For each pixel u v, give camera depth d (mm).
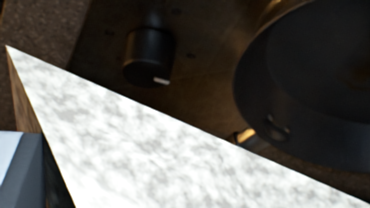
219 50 575
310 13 516
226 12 543
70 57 601
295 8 471
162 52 556
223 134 673
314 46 542
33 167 72
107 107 84
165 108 640
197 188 80
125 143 80
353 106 592
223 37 564
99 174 75
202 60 586
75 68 609
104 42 581
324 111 600
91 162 76
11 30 590
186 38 568
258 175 86
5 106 670
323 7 511
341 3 507
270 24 483
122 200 74
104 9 552
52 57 611
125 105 85
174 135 85
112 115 83
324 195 88
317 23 523
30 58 84
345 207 87
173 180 79
